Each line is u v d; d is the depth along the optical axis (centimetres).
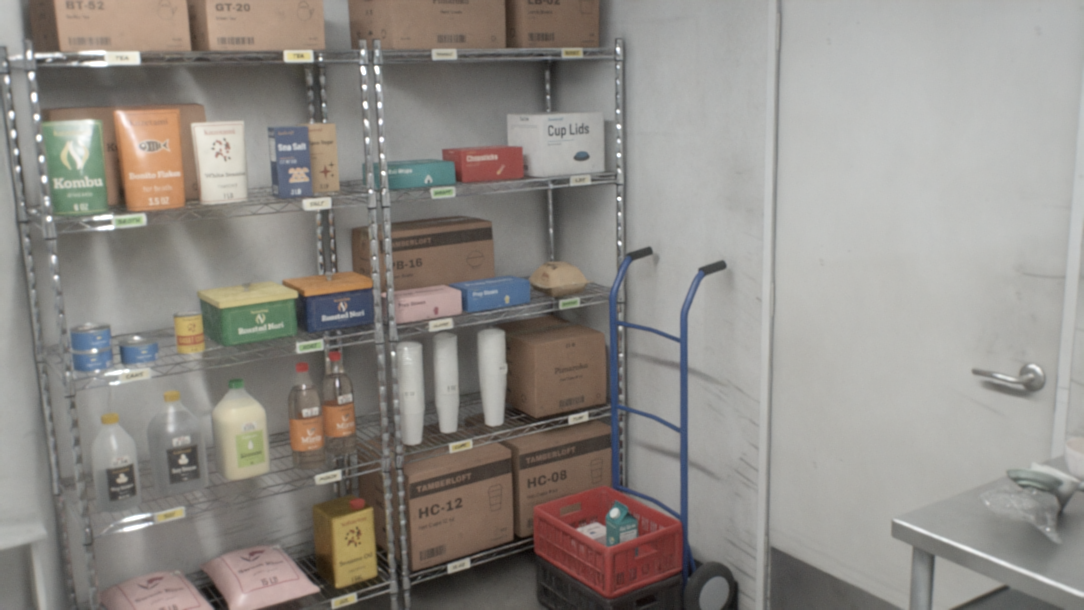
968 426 265.0
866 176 280.7
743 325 325.6
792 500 320.2
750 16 305.7
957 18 252.1
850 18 278.1
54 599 326.0
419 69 364.1
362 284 322.8
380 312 319.2
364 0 323.9
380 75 306.7
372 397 374.9
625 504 352.4
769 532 330.5
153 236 324.5
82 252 314.0
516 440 366.0
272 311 309.1
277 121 339.8
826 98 288.4
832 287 295.7
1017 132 243.3
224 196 296.5
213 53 290.9
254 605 316.7
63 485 318.3
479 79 377.5
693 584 330.7
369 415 372.8
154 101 318.2
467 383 395.8
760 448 326.5
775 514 327.2
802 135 297.3
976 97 250.8
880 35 271.0
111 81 310.7
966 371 263.3
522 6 336.2
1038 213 241.8
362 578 336.7
